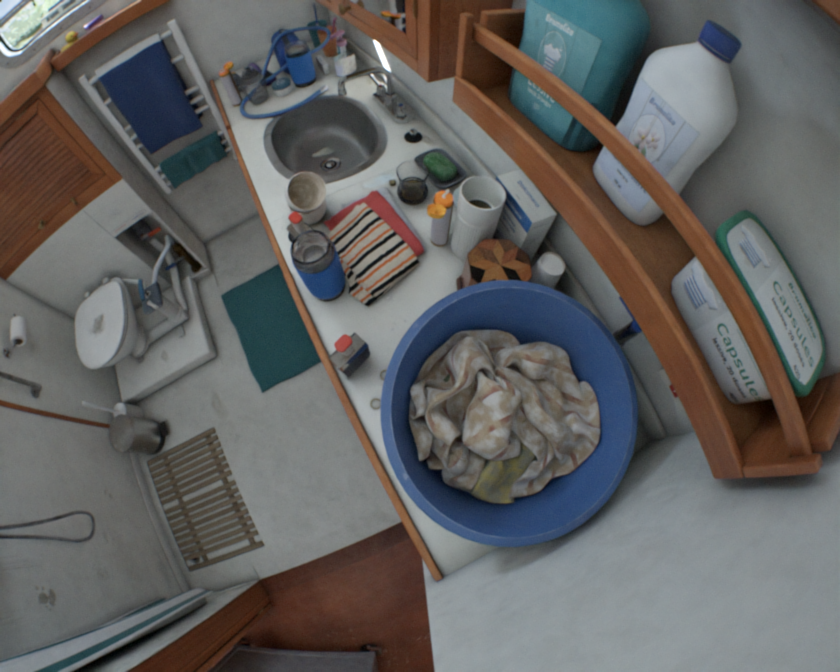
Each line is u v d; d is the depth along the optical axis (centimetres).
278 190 82.2
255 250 176.6
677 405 49.5
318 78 96.9
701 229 22.5
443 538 58.5
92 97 74.3
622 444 47.2
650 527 32.7
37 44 46.2
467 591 45.5
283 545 135.2
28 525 61.8
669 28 20.7
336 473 143.5
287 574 132.2
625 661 16.2
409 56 48.7
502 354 59.1
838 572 6.7
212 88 99.5
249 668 96.3
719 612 13.8
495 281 54.6
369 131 93.1
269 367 157.0
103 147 87.8
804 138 14.0
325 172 99.1
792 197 18.8
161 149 116.9
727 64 14.8
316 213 72.5
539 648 24.1
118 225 114.8
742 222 23.5
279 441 148.4
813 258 18.9
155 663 54.8
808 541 11.4
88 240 110.4
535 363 56.4
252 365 157.7
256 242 178.0
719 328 26.6
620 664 16.2
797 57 9.5
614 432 50.1
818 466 14.1
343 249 74.3
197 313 158.5
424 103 82.9
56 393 109.2
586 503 45.4
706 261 23.0
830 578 7.0
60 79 60.3
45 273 106.5
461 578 51.6
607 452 49.8
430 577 58.9
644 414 59.8
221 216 170.3
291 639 122.6
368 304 70.6
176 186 129.6
